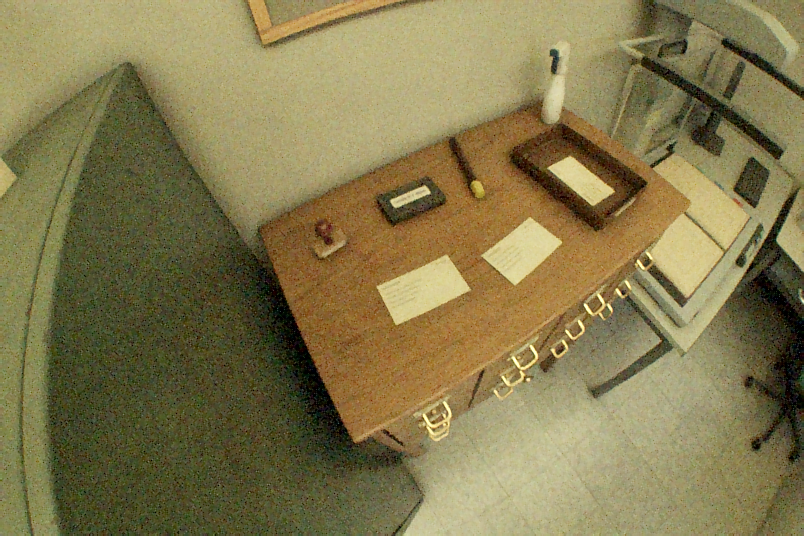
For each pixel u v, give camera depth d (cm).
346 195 68.8
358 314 53.6
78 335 11.8
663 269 87.8
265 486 21.4
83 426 9.4
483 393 74.2
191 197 42.5
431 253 58.3
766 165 114.3
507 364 61.4
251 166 57.5
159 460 12.9
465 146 73.1
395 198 64.2
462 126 75.8
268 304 60.5
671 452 117.5
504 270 54.4
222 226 53.9
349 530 30.5
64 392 9.3
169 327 21.4
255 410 28.7
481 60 64.1
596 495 116.0
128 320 16.7
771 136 40.0
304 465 31.7
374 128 65.0
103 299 15.0
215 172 54.4
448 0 50.8
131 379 14.3
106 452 9.9
